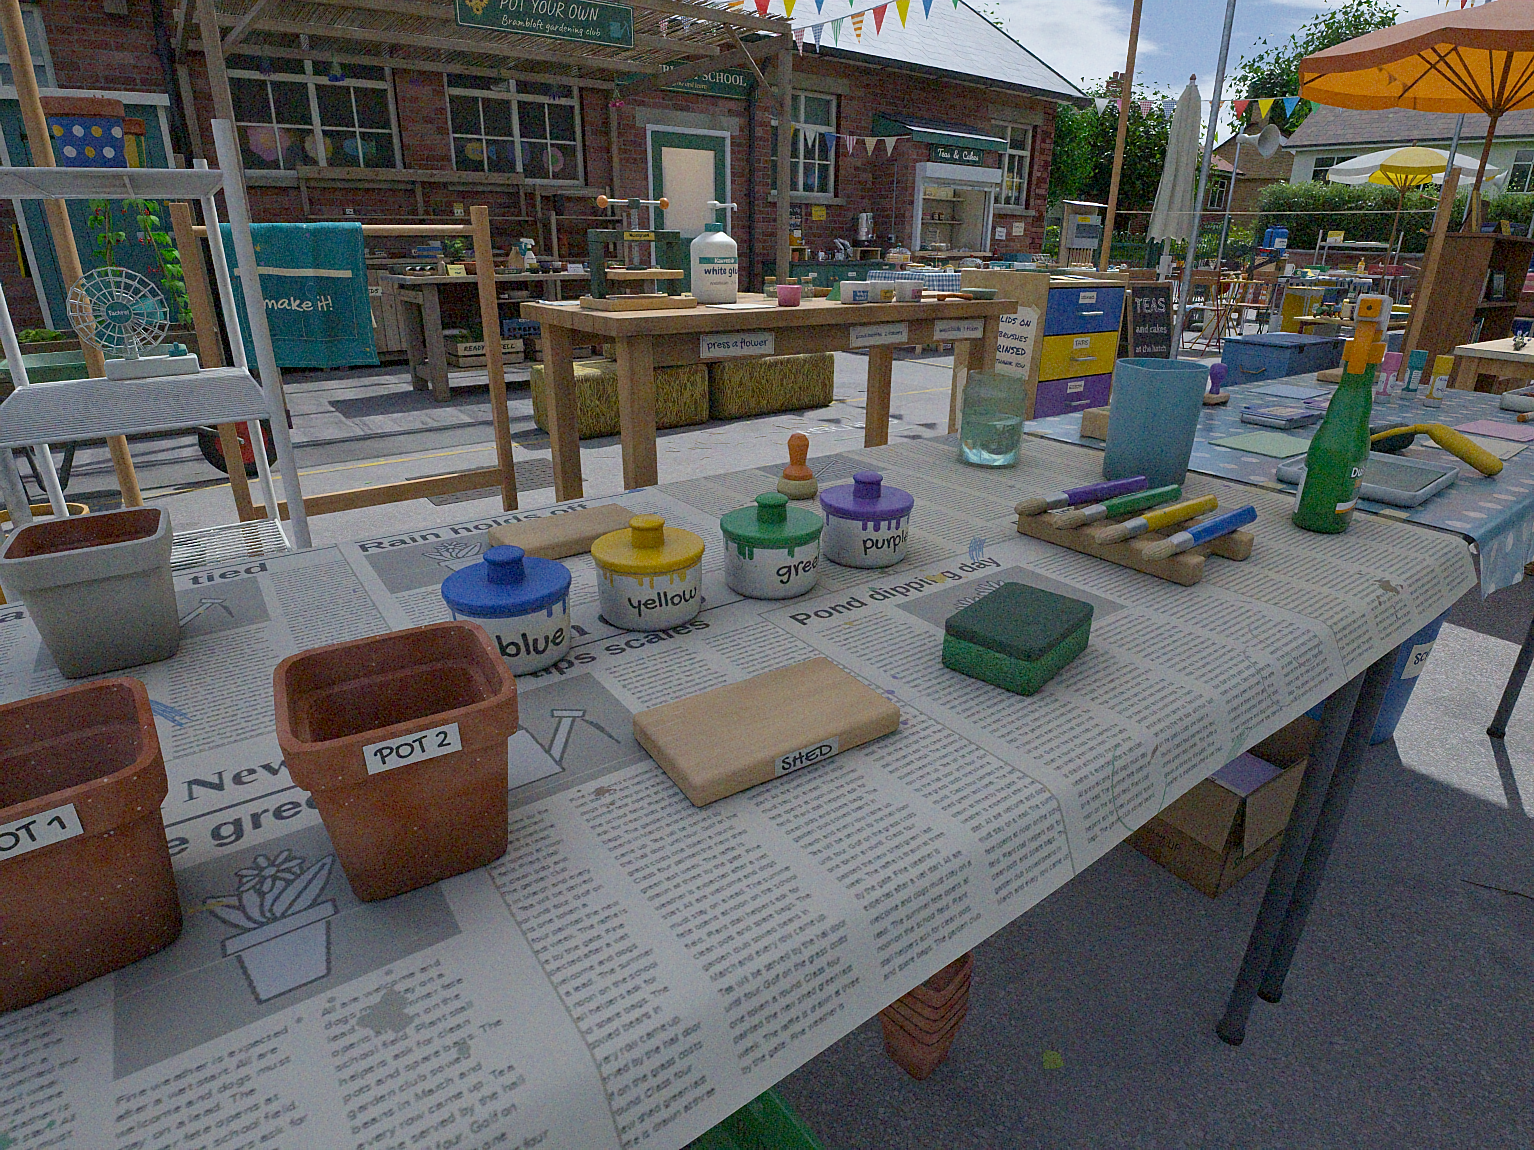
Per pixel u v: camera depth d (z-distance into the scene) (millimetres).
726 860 360
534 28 4592
